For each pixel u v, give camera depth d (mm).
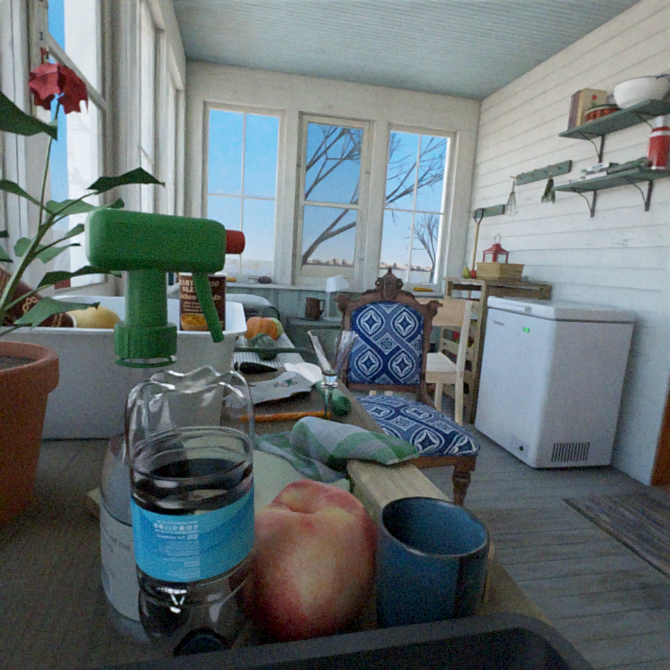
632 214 2348
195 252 257
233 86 3461
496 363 2570
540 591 1423
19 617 270
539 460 2239
